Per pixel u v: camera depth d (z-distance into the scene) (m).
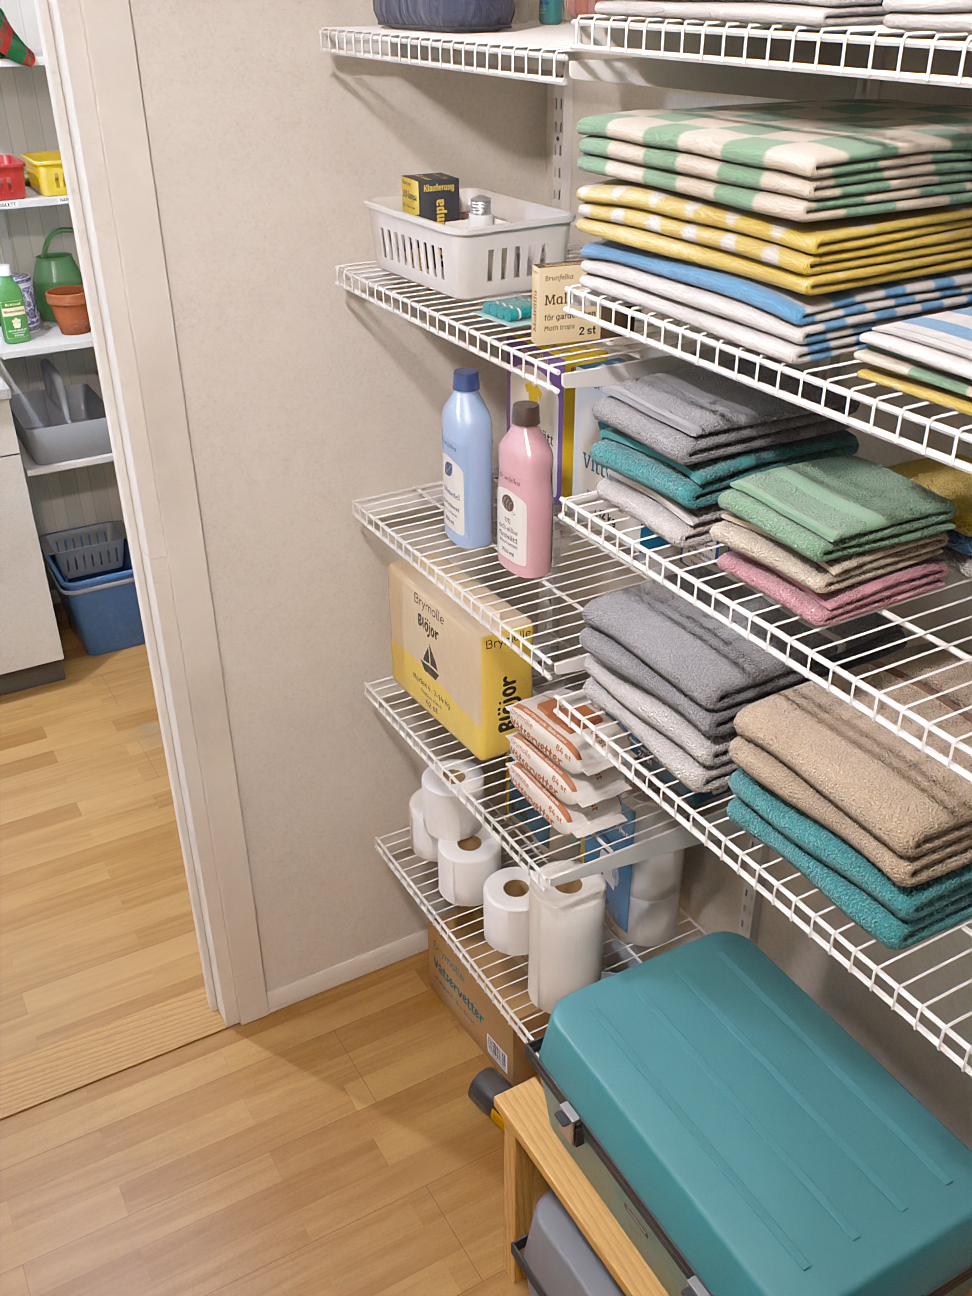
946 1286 1.332
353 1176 2.054
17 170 2.979
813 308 0.939
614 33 1.111
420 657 1.915
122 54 1.501
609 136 1.079
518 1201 1.783
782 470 1.129
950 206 0.984
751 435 1.169
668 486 1.179
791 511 1.052
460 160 1.799
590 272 1.167
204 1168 2.070
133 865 2.768
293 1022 2.354
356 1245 1.944
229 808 2.099
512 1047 2.159
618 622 1.320
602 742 1.621
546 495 1.575
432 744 2.288
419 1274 1.900
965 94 1.200
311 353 1.816
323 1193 2.026
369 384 1.887
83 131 1.527
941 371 0.867
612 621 1.328
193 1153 2.096
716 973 1.628
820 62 1.240
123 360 1.678
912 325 0.908
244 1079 2.235
